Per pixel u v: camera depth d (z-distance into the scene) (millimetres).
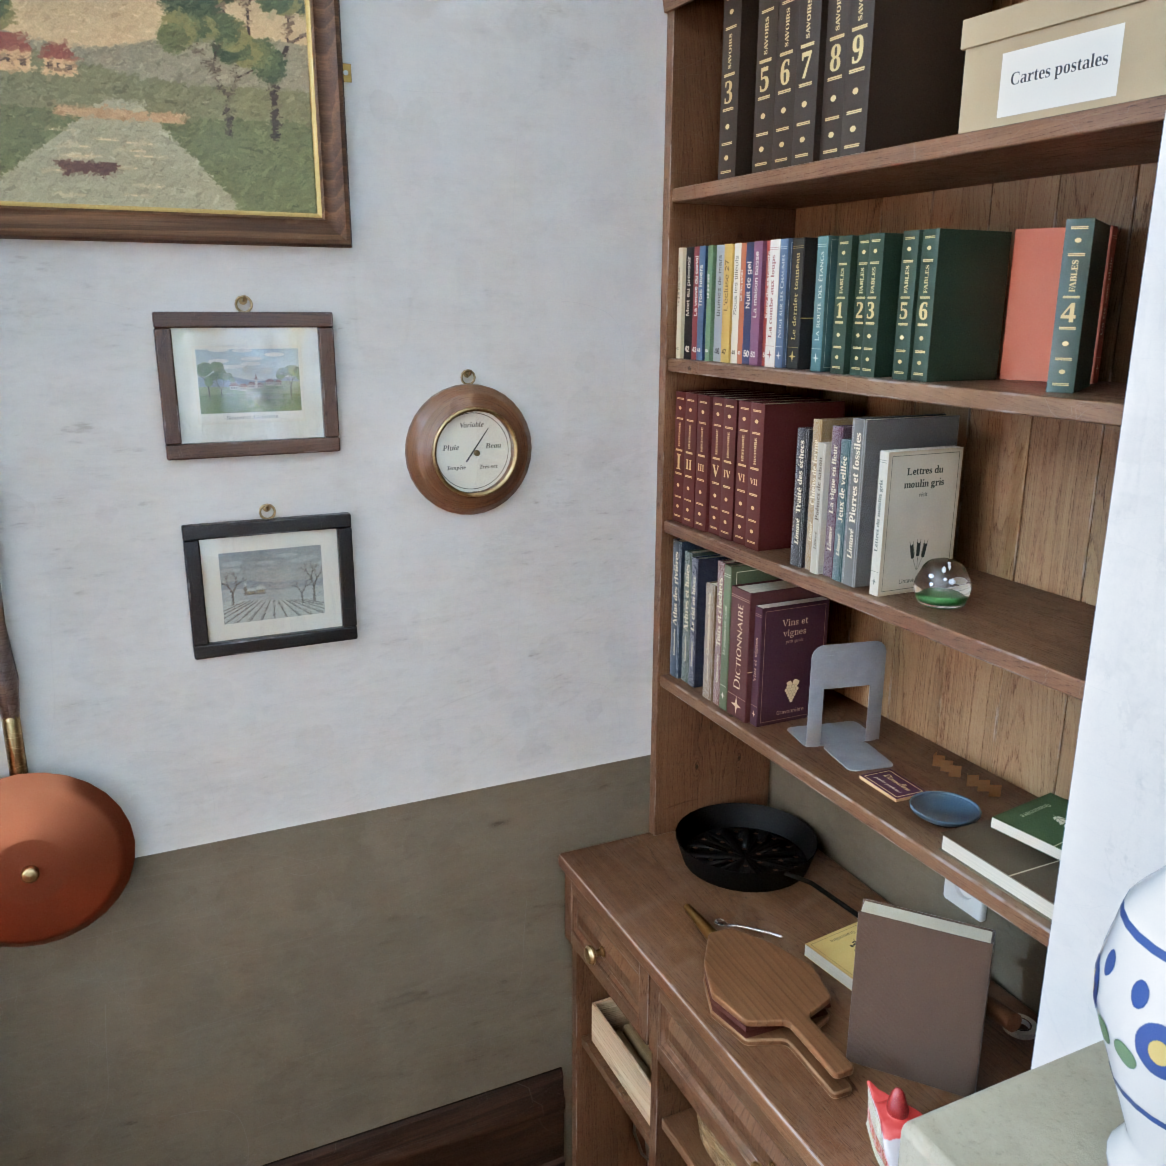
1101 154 1112
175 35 1338
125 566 1475
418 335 1574
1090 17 994
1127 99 970
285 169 1432
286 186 1437
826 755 1553
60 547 1433
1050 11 1027
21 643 1441
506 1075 1990
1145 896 610
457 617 1715
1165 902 594
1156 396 737
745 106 1524
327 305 1507
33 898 1467
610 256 1677
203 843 1622
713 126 1672
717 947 1564
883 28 1250
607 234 1666
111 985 1614
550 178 1604
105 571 1465
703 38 1629
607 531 1797
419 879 1804
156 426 1448
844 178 1337
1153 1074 588
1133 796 790
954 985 1297
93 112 1320
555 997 1996
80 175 1330
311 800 1682
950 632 1208
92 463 1425
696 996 1517
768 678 1641
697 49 1629
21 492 1396
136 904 1600
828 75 1331
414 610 1679
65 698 1483
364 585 1633
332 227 1468
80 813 1476
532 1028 1990
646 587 1859
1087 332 1104
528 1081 2010
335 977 1780
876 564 1338
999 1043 1424
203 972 1674
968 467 1480
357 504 1597
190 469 1481
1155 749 768
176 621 1523
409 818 1767
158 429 1450
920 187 1435
